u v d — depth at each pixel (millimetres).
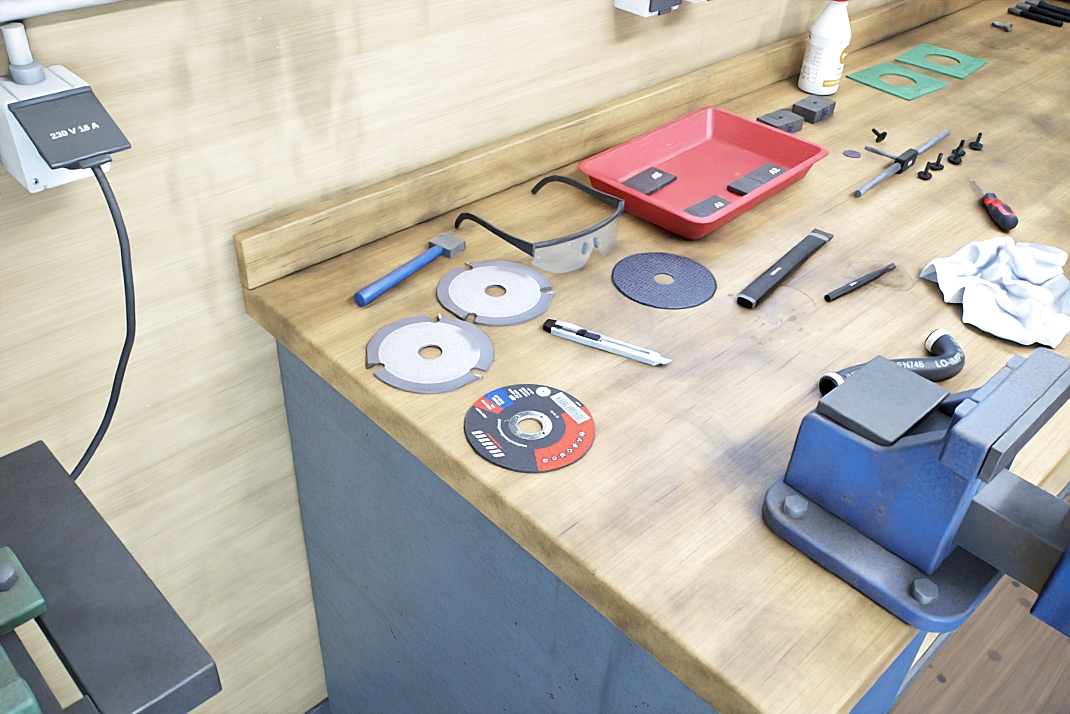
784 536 732
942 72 1584
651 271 1039
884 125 1400
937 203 1207
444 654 1035
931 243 1123
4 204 790
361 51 967
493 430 818
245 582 1236
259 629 1303
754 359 923
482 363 892
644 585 695
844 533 721
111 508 1022
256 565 1235
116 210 704
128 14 787
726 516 754
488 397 853
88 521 640
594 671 803
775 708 619
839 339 957
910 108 1457
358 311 955
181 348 986
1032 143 1373
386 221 1062
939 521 662
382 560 1058
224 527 1159
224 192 933
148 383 978
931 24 1799
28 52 727
